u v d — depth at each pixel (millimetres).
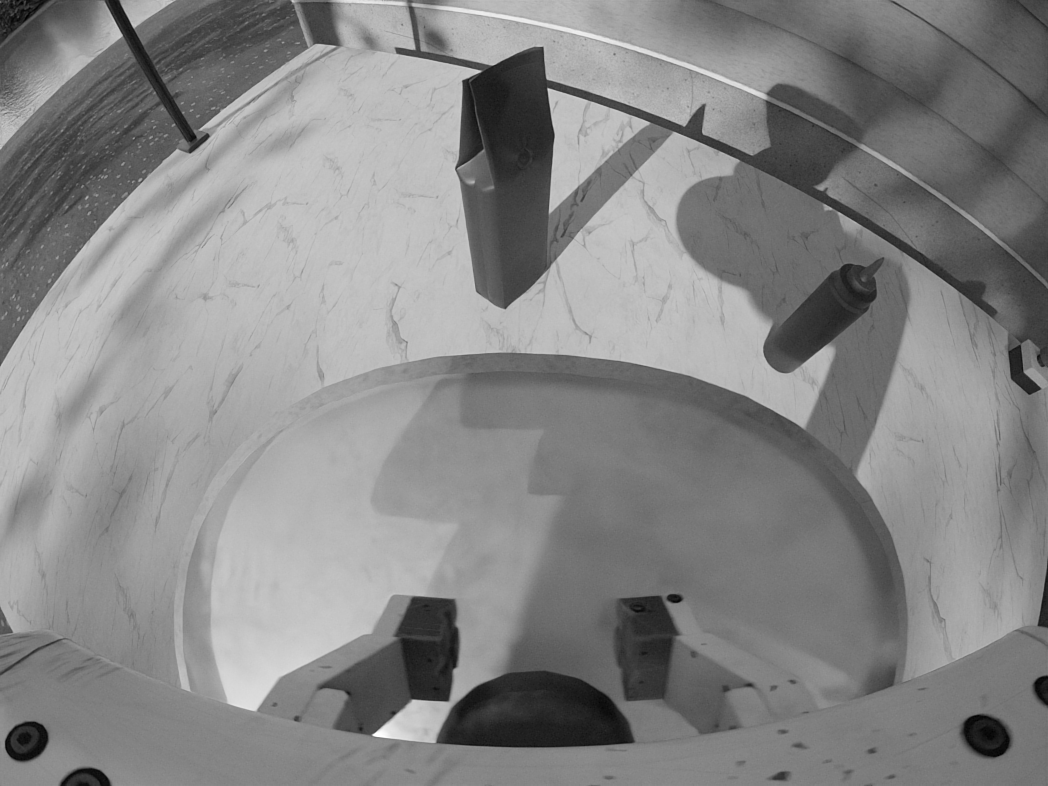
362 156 647
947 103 510
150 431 457
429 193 609
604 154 652
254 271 554
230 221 595
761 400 491
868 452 466
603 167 639
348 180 624
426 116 691
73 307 535
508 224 404
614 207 604
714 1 618
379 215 592
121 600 371
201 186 634
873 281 349
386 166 635
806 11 544
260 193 618
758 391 495
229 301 534
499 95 302
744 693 55
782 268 572
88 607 360
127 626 359
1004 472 451
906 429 478
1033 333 710
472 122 310
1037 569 386
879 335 534
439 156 644
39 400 466
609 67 861
